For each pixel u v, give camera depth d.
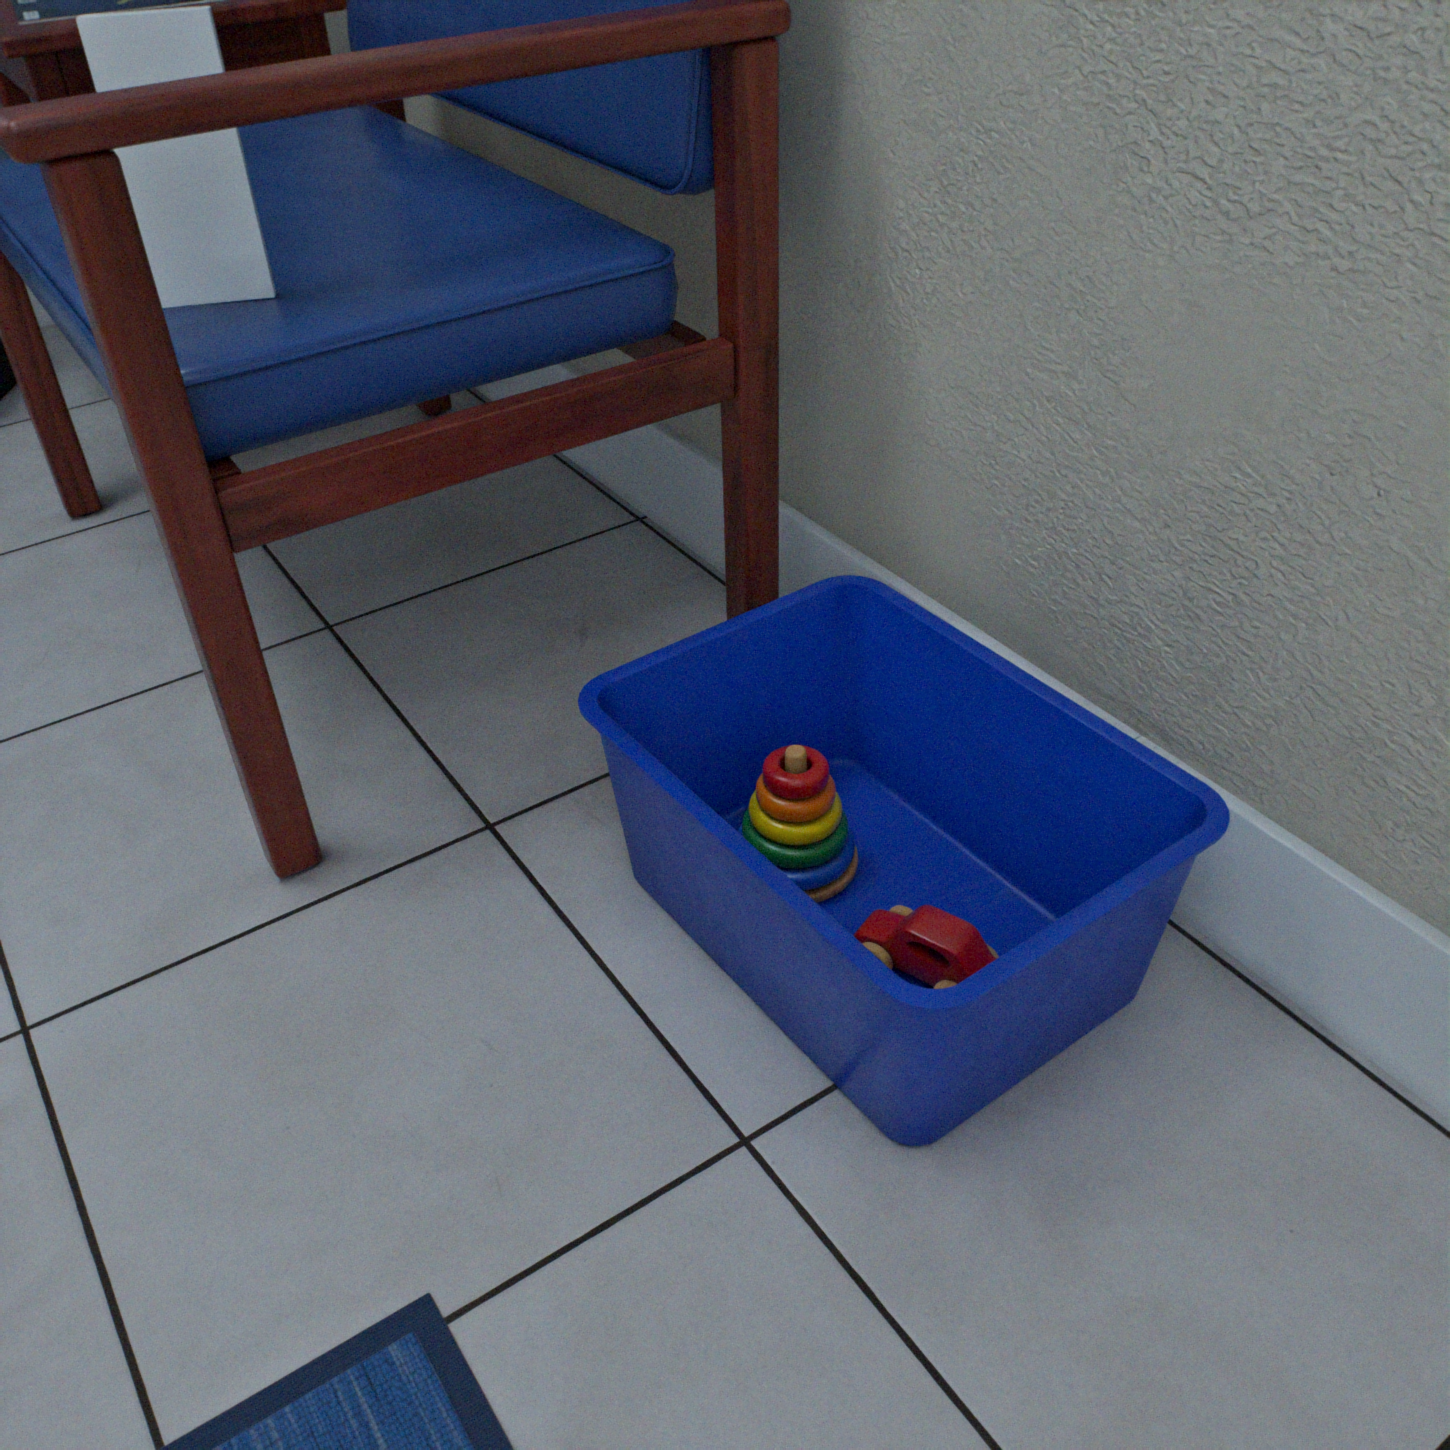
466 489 1.804
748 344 1.190
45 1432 0.816
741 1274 0.890
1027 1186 0.937
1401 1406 0.807
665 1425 0.812
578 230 1.196
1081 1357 0.838
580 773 1.316
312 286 1.100
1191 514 0.984
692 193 1.155
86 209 0.833
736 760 1.229
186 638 1.529
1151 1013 1.057
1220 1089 0.998
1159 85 0.871
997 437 1.132
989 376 1.112
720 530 1.576
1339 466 0.864
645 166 1.159
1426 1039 0.960
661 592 1.580
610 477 1.779
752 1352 0.847
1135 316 0.960
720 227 1.145
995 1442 0.799
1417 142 0.744
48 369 1.647
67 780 1.328
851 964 0.849
